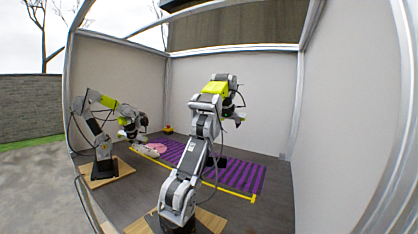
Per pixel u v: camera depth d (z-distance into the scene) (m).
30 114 2.032
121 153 0.746
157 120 1.249
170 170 0.643
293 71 0.759
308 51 0.579
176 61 1.217
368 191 0.092
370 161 0.106
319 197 0.236
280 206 0.418
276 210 0.400
